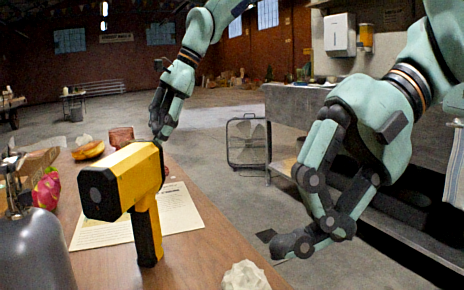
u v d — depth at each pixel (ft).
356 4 7.301
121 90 62.283
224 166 11.351
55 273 1.057
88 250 1.672
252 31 55.023
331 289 4.677
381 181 0.907
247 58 57.856
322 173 0.866
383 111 0.836
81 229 1.898
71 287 1.154
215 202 8.306
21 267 0.937
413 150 4.350
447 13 0.813
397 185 6.368
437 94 0.866
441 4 0.826
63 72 59.768
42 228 1.036
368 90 0.861
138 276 1.456
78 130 21.158
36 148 1.060
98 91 58.037
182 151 13.720
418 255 5.216
